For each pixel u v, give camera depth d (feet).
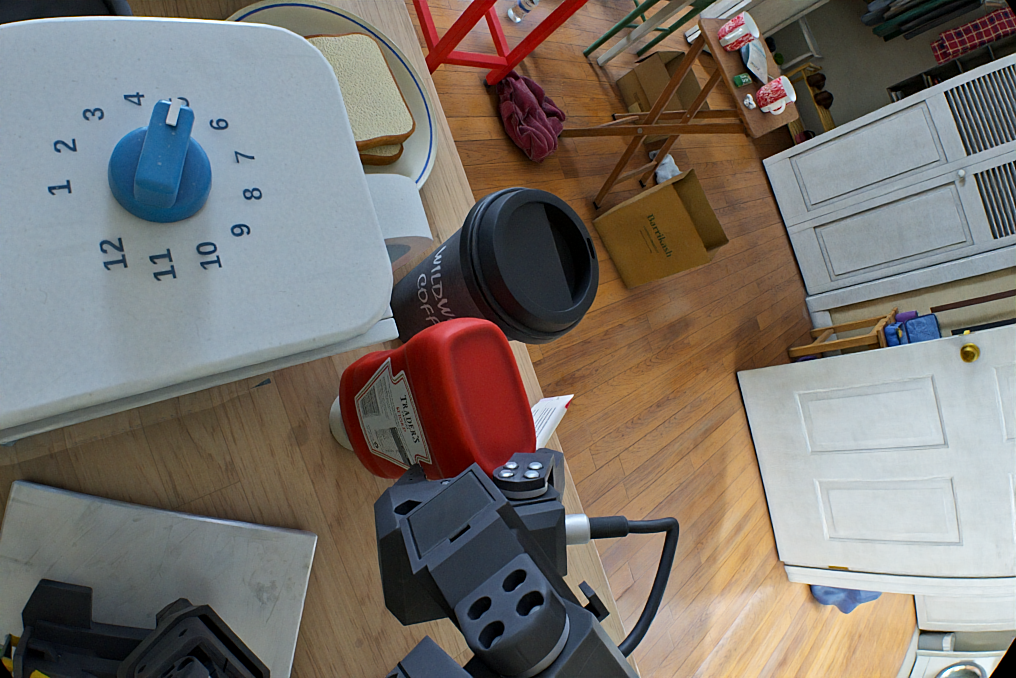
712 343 7.463
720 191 8.600
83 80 0.368
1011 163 6.866
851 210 8.955
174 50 0.417
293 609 0.986
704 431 6.908
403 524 0.511
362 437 1.030
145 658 0.601
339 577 1.110
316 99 0.493
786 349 8.936
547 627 0.332
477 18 4.360
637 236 6.058
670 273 6.000
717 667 6.141
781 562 7.508
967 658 9.904
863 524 6.445
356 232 0.491
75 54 0.366
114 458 0.904
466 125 5.431
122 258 0.365
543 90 5.852
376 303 0.489
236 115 0.442
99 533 0.819
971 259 7.587
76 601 0.737
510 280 0.906
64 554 0.777
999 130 6.876
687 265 5.812
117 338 0.356
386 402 0.917
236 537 0.954
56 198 0.345
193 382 0.427
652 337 6.622
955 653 10.219
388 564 0.540
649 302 6.735
